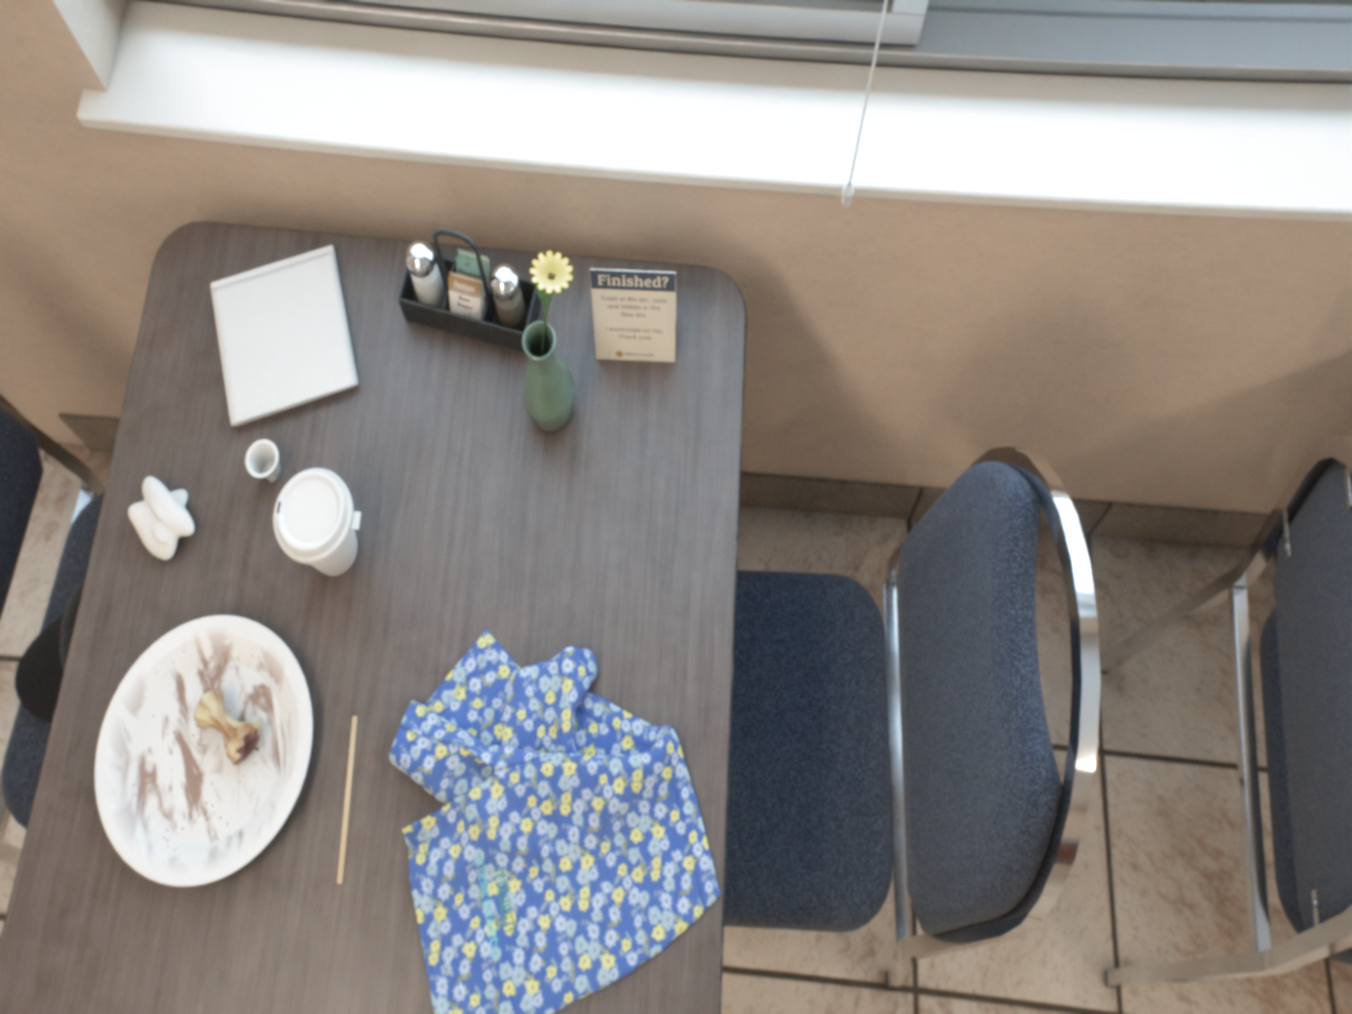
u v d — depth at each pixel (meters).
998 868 1.198
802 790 1.531
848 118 1.364
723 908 1.219
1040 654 2.073
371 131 1.357
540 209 1.473
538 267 1.203
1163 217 1.399
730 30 1.369
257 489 1.354
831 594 1.614
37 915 1.218
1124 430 1.826
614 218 1.475
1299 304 1.526
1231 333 1.589
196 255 1.444
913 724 1.440
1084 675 1.117
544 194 1.447
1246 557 1.637
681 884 1.220
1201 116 1.361
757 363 1.741
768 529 2.141
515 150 1.351
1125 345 1.629
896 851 1.574
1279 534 1.535
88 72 1.347
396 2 1.380
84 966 1.204
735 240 1.493
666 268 1.441
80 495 1.724
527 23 1.382
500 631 1.304
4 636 2.083
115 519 1.343
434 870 1.216
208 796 1.250
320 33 1.396
